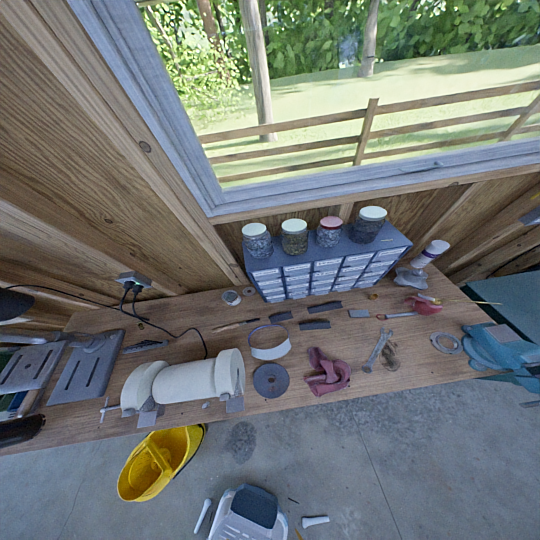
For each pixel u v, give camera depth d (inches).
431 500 36.87
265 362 28.27
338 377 24.53
